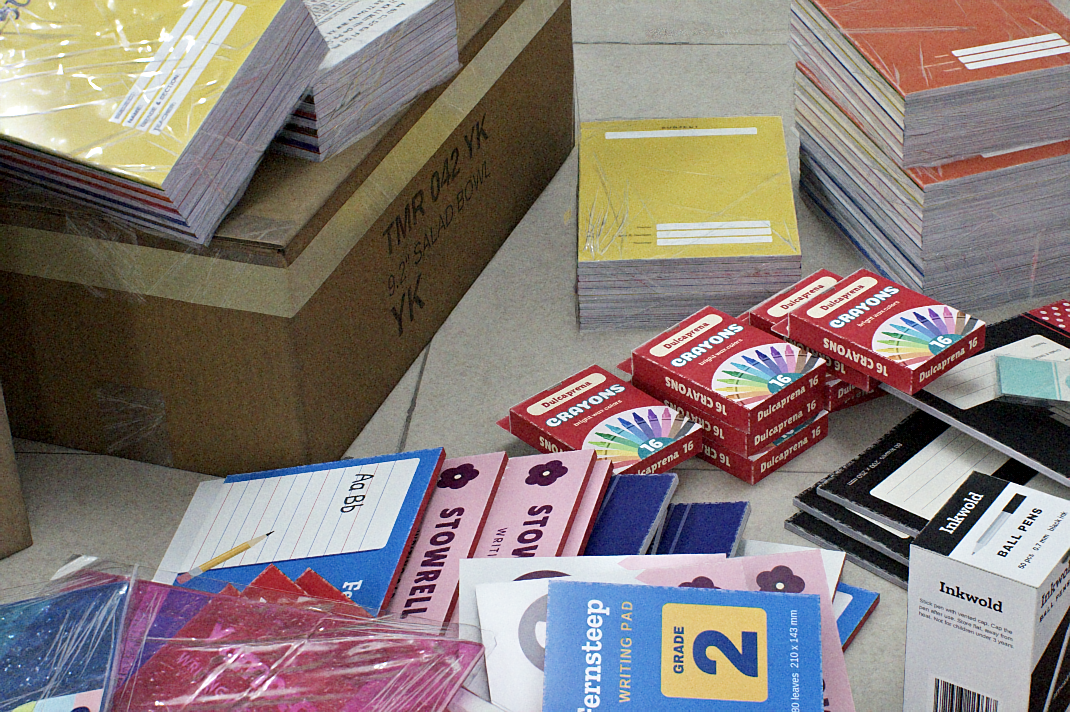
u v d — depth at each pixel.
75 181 1.433
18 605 1.341
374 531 1.400
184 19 1.436
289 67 1.440
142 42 1.436
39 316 1.512
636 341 1.640
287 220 1.435
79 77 1.436
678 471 1.513
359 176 1.497
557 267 1.726
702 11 2.070
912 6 1.676
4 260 1.496
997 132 1.603
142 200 1.404
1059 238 1.642
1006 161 1.600
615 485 1.435
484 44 1.658
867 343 1.485
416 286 1.612
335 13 1.541
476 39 1.643
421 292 1.622
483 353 1.637
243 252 1.425
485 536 1.398
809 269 1.708
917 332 1.493
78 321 1.501
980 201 1.600
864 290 1.537
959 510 1.217
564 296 1.693
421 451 1.460
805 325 1.513
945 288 1.631
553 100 1.805
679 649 1.262
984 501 1.222
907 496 1.455
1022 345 1.578
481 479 1.440
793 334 1.524
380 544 1.386
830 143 1.711
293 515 1.440
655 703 1.242
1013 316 1.618
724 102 1.927
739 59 1.990
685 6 2.079
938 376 1.483
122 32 1.445
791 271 1.627
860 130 1.657
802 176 1.788
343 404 1.529
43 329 1.516
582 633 1.266
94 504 1.512
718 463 1.511
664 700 1.243
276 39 1.422
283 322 1.443
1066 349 1.577
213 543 1.439
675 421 1.492
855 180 1.683
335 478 1.462
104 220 1.451
